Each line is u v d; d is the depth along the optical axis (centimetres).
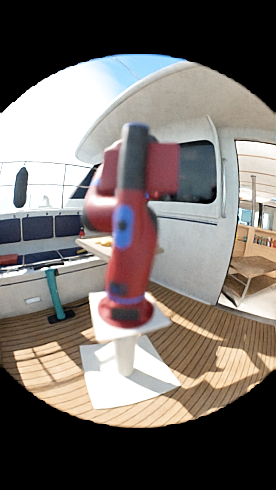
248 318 93.7
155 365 61.5
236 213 105.1
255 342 59.4
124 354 45.0
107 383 44.6
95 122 110.1
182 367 58.4
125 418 19.9
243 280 150.1
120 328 34.5
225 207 112.8
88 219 44.9
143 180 33.7
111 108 86.0
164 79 43.6
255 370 31.8
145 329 35.3
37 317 85.1
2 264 74.5
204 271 135.8
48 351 56.4
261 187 222.2
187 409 23.3
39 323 79.4
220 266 122.4
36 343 58.3
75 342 73.6
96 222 44.2
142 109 87.5
